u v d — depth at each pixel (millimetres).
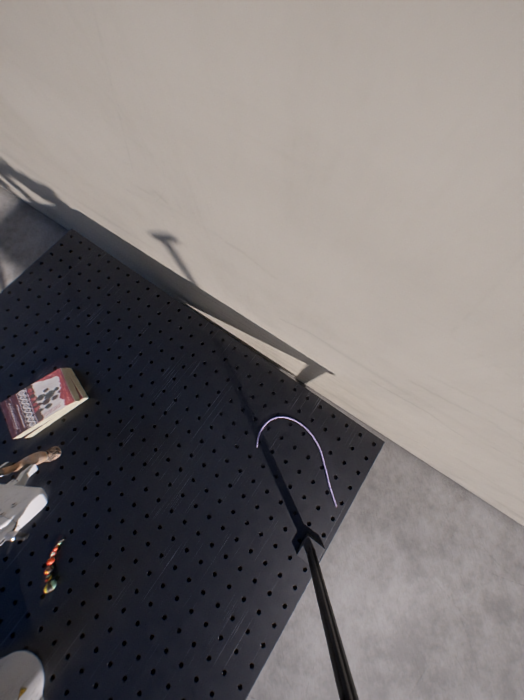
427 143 158
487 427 477
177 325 748
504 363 293
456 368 362
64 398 642
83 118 368
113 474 638
